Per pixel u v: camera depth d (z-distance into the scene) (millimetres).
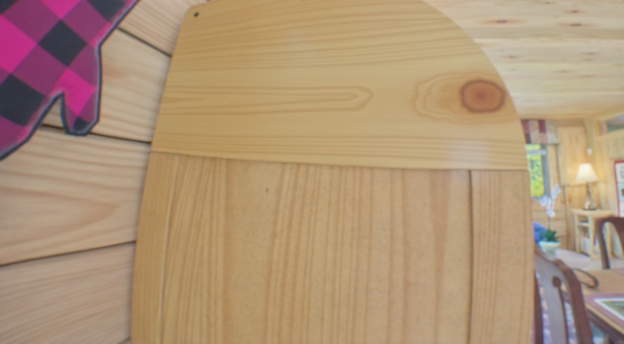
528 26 1399
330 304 224
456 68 252
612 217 1099
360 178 252
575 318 473
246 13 348
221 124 305
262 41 325
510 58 1830
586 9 1164
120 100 301
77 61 218
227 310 245
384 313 210
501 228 202
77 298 219
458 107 241
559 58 1744
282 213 261
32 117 179
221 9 364
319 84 287
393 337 202
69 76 211
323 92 283
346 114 269
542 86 2355
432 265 213
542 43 1566
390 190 242
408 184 239
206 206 286
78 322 213
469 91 243
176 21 393
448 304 200
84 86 226
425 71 260
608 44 1455
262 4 345
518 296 182
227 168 293
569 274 521
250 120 296
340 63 287
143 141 351
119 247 285
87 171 255
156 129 332
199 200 291
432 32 270
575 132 3572
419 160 237
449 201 225
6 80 157
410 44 272
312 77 291
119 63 299
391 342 201
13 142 164
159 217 292
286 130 281
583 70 1899
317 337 217
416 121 248
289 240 252
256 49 324
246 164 288
